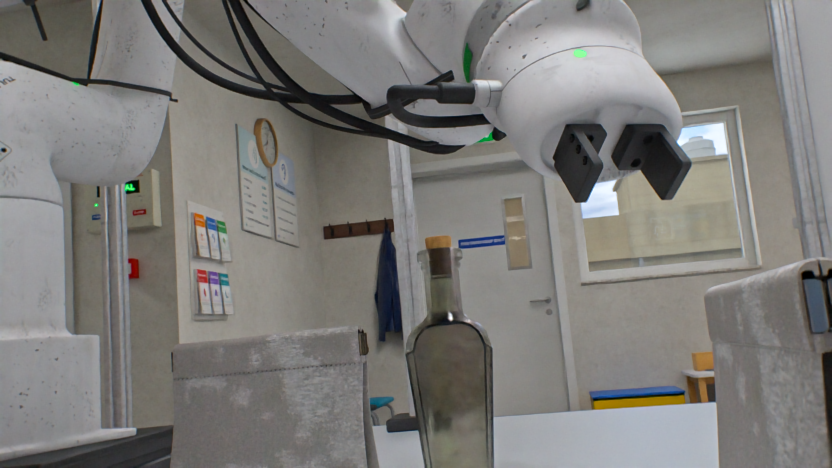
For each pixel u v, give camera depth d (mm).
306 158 5570
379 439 690
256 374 431
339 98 430
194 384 441
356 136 5763
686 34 4732
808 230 754
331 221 5710
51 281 548
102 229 850
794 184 773
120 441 526
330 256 5677
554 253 5419
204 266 3679
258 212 4448
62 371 520
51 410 510
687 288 5272
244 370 433
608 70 297
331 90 5147
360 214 5683
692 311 5249
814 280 175
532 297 5624
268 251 4578
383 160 5708
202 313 3570
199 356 442
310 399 419
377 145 5730
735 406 253
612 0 322
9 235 529
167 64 661
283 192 4932
